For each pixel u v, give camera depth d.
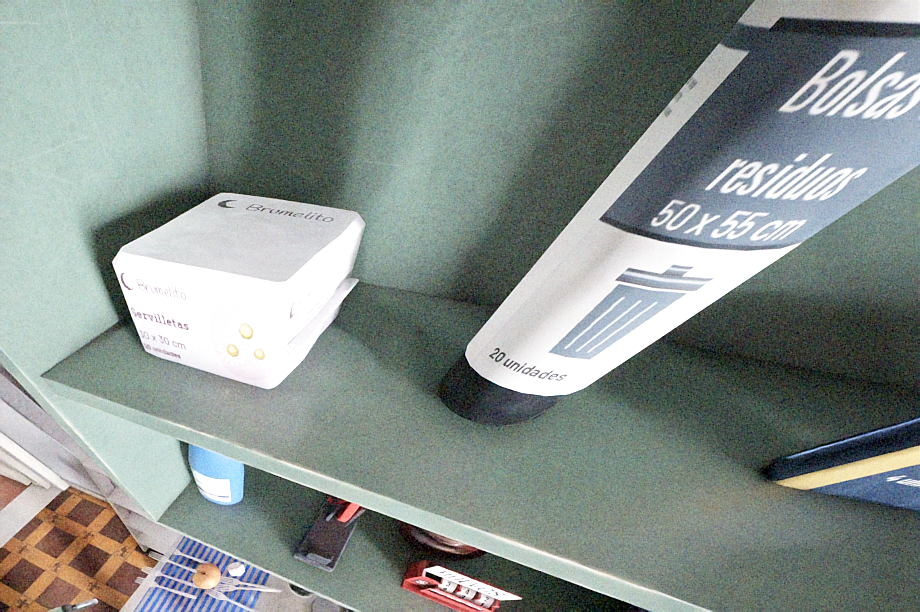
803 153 0.068
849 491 0.132
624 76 0.131
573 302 0.107
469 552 0.370
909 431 0.112
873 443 0.118
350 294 0.232
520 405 0.146
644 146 0.085
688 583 0.121
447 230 0.195
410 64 0.150
